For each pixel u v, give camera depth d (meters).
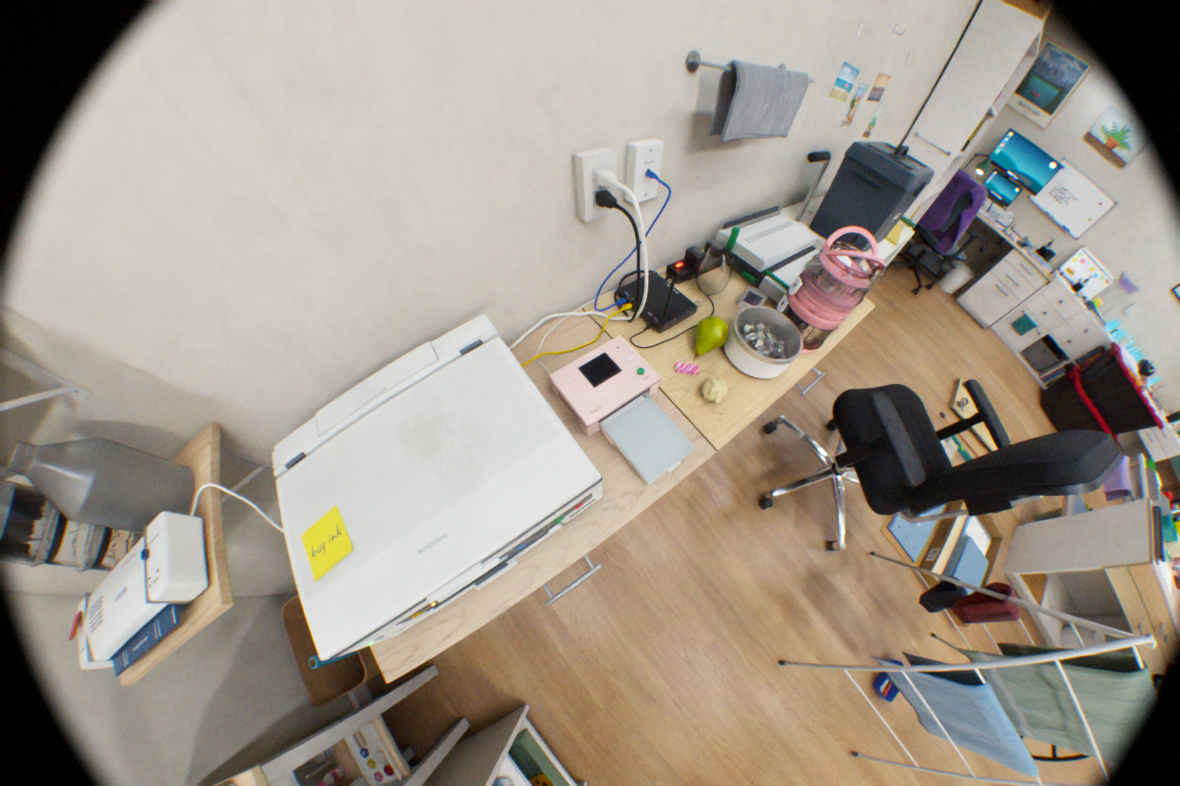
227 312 0.253
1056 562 0.688
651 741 0.814
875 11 0.314
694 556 1.104
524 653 0.953
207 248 0.193
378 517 0.318
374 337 0.445
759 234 0.720
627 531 1.149
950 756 0.616
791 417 1.364
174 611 0.175
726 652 0.946
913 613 0.941
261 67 0.117
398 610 0.275
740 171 0.638
